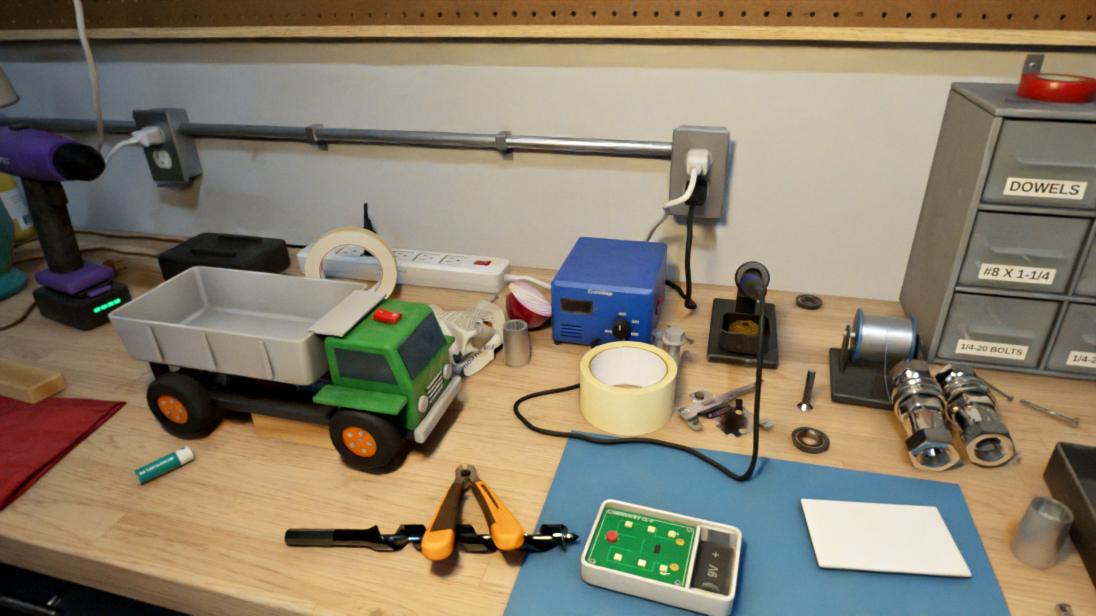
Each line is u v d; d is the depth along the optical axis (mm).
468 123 923
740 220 888
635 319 749
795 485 568
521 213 966
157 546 523
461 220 997
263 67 964
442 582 489
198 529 538
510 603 468
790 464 592
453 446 628
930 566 480
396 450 575
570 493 565
